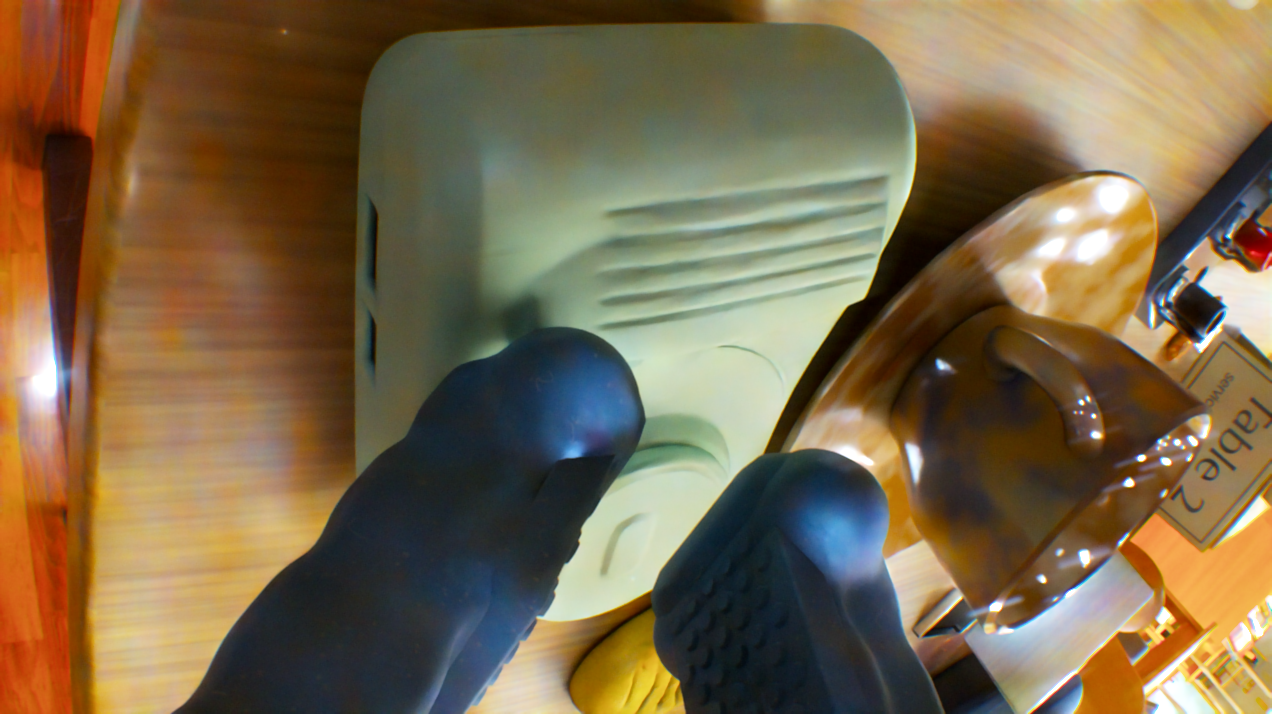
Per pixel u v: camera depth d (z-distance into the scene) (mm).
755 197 123
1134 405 202
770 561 111
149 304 130
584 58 112
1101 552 258
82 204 706
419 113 103
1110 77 220
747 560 115
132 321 130
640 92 113
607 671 274
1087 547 260
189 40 108
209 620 183
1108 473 194
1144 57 222
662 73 116
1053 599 255
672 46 120
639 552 168
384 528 84
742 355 151
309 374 155
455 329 113
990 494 212
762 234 125
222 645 68
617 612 272
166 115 113
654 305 121
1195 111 258
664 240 117
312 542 184
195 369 142
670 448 156
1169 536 3978
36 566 1086
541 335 107
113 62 119
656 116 113
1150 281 304
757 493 116
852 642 102
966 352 235
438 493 91
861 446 263
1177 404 202
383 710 69
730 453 178
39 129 760
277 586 74
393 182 112
